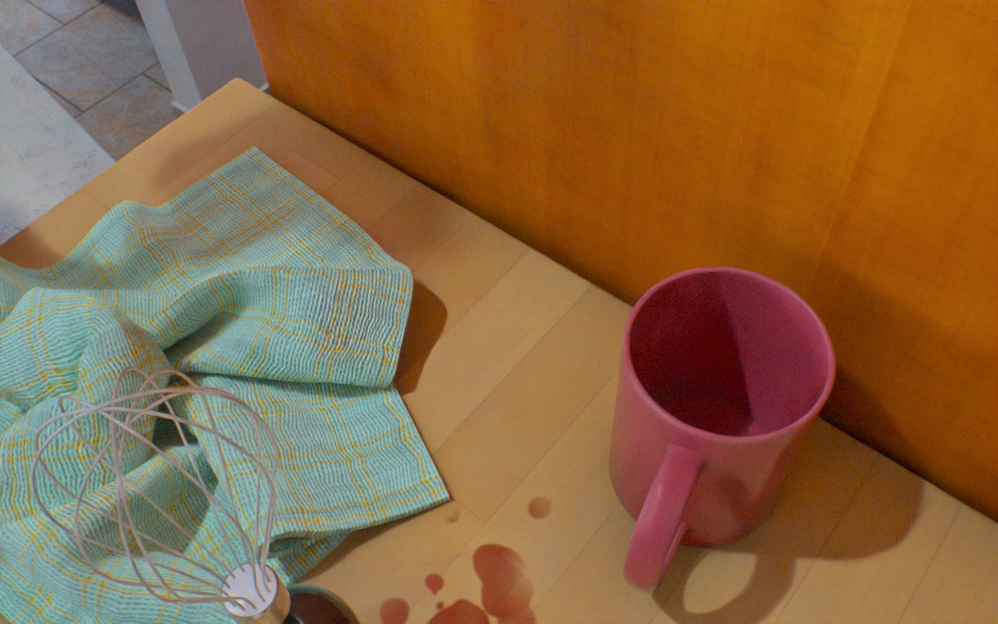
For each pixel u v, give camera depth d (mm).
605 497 409
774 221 374
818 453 419
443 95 470
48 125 829
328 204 520
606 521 402
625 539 397
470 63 438
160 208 522
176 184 541
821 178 342
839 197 342
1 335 391
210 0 1691
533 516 404
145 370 390
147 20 1716
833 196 344
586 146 422
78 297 391
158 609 349
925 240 328
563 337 463
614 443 388
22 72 881
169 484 393
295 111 577
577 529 401
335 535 398
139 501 376
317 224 510
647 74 366
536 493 412
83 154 803
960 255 322
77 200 536
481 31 416
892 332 370
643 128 389
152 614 348
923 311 351
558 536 399
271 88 594
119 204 501
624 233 447
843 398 419
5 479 370
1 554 385
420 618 379
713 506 357
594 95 395
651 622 374
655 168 401
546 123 430
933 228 322
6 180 787
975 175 296
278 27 535
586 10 364
